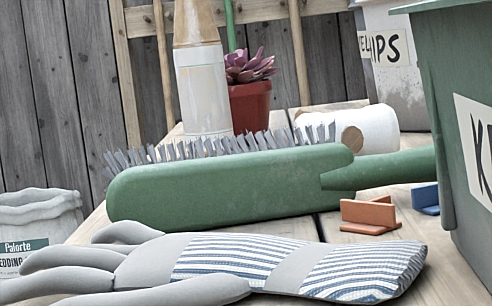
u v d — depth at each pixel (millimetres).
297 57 2280
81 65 2483
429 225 556
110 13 2461
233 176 614
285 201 623
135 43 2472
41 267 500
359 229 558
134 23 2330
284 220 627
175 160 646
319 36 2455
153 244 498
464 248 448
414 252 447
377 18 1009
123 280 462
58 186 2537
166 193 610
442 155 453
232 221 622
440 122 448
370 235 551
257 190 618
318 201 627
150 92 2491
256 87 1066
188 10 967
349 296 406
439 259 476
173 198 611
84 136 2513
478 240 399
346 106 1430
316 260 453
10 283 464
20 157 2528
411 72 983
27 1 2460
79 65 2483
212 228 631
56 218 2191
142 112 2500
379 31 1011
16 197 2371
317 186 624
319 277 430
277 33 2457
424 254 453
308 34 2455
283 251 468
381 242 473
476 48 319
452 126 412
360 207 567
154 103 2495
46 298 495
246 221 625
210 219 618
